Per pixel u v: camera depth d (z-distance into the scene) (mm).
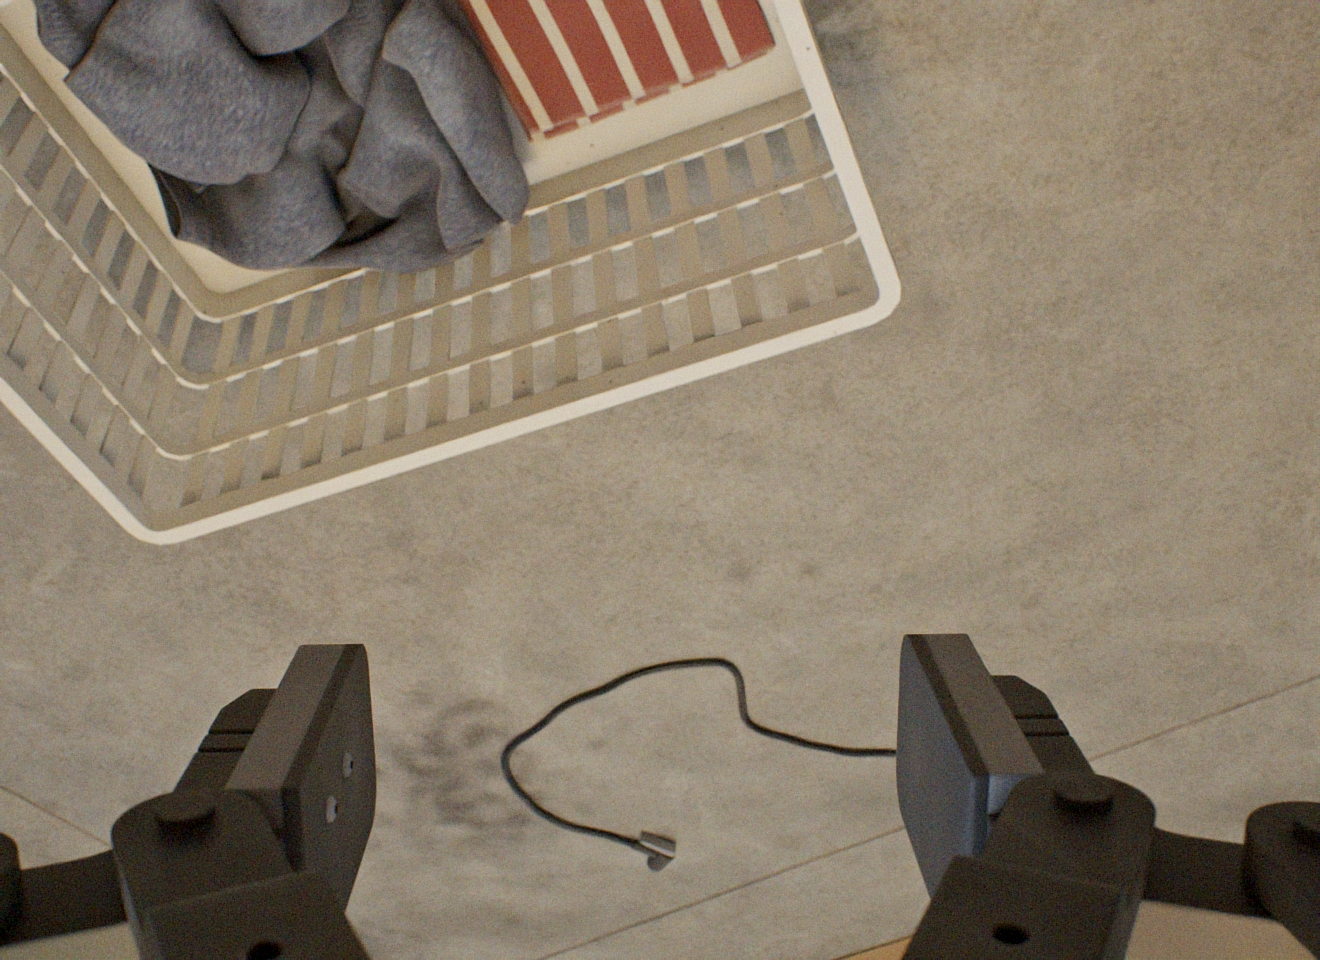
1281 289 1414
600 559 1642
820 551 1648
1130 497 1607
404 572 1644
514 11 1172
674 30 1189
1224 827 2083
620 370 1117
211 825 129
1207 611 1748
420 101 1160
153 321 1270
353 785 164
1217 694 1863
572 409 1118
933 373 1471
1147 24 1216
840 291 1091
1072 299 1413
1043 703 163
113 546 1597
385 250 1247
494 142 1164
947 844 151
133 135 1125
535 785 1943
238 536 1594
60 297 1364
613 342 1145
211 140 1140
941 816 154
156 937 105
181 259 1330
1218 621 1762
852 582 1686
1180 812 2051
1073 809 130
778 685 1814
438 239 1245
